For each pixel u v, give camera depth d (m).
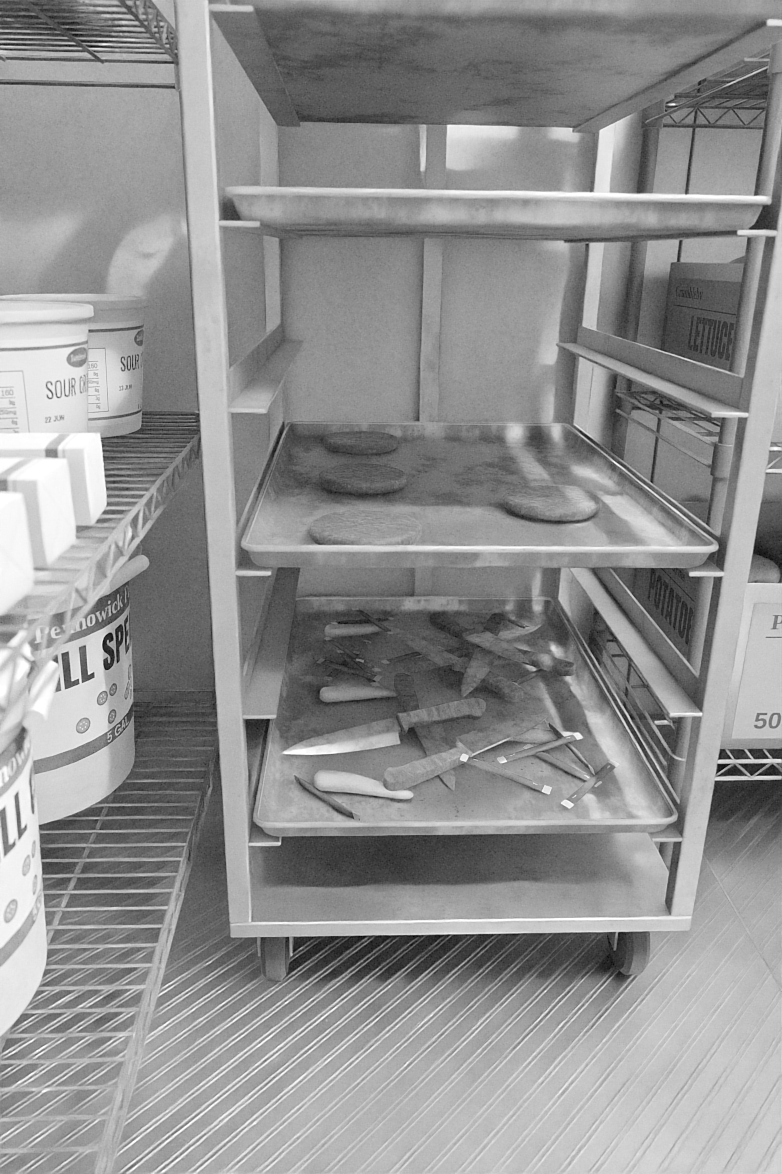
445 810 0.999
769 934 1.163
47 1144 0.875
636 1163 0.866
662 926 0.999
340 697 1.229
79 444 0.689
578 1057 0.980
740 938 1.155
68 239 1.373
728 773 1.525
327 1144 0.880
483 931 0.992
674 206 0.739
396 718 1.147
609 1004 1.050
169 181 1.350
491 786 1.045
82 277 1.393
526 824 0.940
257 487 1.027
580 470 1.245
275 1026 1.013
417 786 1.043
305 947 1.128
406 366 1.460
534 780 1.058
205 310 0.751
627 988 1.073
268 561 0.836
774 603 1.139
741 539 0.841
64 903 0.915
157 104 1.314
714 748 0.920
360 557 0.837
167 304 1.412
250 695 0.927
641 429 1.511
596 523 0.999
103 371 1.001
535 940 1.146
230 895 0.962
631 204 0.737
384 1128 0.897
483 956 1.119
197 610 1.595
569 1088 0.943
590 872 1.066
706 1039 1.005
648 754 1.070
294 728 1.165
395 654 1.385
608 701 1.204
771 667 1.171
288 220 0.738
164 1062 0.965
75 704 1.004
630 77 0.923
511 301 1.430
